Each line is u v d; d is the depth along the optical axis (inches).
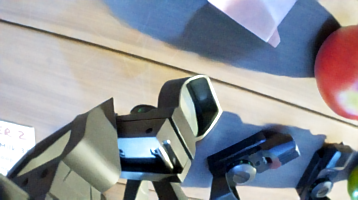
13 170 3.99
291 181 11.96
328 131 10.70
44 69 8.64
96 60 8.65
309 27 8.52
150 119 5.36
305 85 9.57
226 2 6.87
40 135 9.90
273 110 9.98
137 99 9.41
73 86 9.02
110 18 8.04
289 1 6.82
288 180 11.90
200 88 6.31
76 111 9.49
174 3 7.97
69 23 7.99
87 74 8.85
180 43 8.58
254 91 9.82
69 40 8.30
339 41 7.21
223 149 10.67
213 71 9.10
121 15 8.03
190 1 7.97
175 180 5.29
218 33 8.49
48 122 9.64
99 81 9.00
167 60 8.82
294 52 8.93
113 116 5.29
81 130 3.54
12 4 7.47
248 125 10.22
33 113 9.41
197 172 11.18
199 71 9.07
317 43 8.80
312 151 11.16
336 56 7.14
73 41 8.33
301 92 9.70
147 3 7.91
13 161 10.36
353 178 11.04
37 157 4.16
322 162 10.56
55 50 8.37
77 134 3.51
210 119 6.57
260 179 11.68
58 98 9.20
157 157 5.43
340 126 10.64
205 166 11.05
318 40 8.75
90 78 8.93
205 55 8.82
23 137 9.79
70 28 8.07
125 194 6.04
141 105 5.96
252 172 9.85
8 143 9.89
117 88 9.17
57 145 4.60
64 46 8.33
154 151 5.41
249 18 7.05
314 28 8.54
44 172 3.22
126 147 5.20
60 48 8.35
